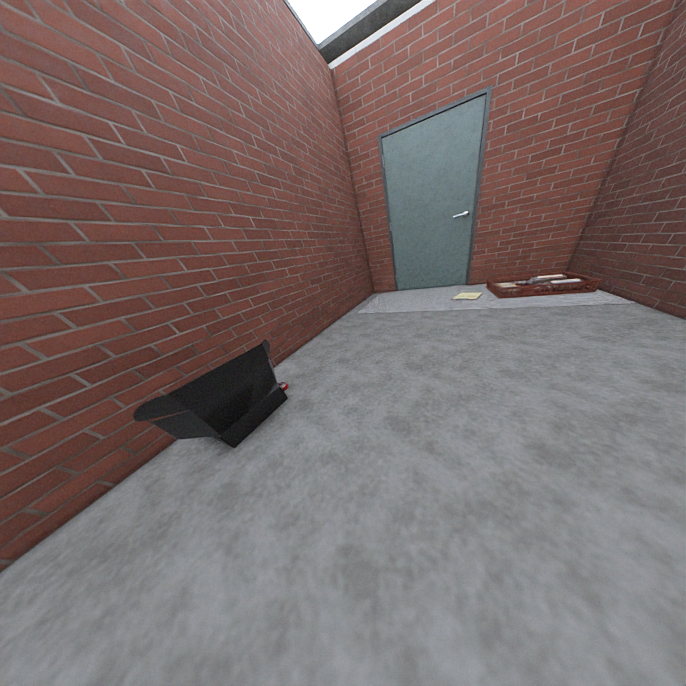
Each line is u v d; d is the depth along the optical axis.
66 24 0.571
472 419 0.708
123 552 0.515
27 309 0.536
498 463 0.562
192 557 0.482
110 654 0.371
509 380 0.856
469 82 1.574
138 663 0.357
